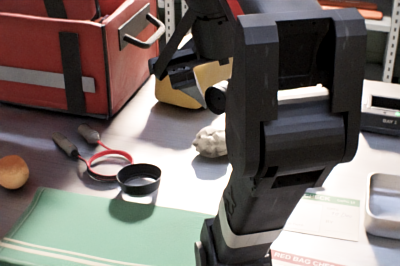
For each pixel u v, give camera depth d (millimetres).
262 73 381
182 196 924
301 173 452
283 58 403
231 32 647
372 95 1133
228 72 1239
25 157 1020
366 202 855
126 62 1156
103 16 1305
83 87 1100
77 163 1004
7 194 927
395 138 1070
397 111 1076
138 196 911
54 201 902
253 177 439
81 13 995
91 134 1043
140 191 903
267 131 400
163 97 1166
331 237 836
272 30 375
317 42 398
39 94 1147
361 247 817
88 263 788
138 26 1175
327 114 409
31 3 1007
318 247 819
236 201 508
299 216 877
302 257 800
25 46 1100
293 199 484
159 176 946
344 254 806
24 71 1124
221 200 559
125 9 1115
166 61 672
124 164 1002
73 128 1106
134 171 962
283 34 387
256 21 377
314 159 413
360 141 1062
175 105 1183
